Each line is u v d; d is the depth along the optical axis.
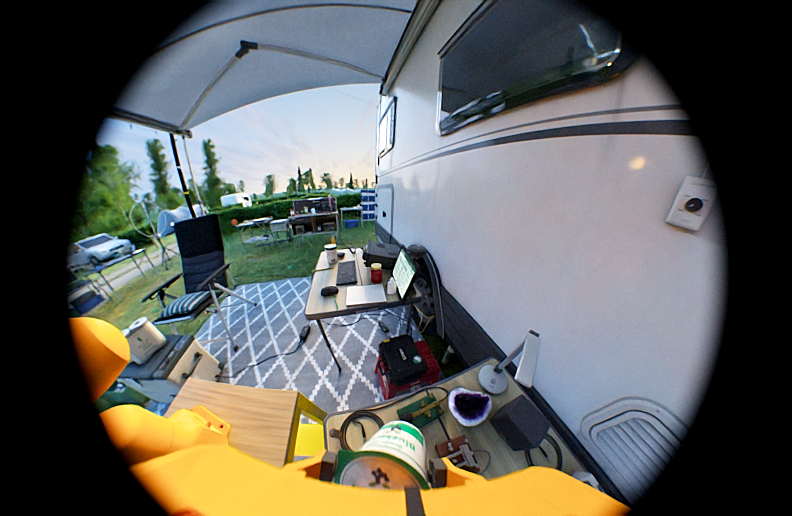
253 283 1.874
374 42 0.608
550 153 0.258
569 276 0.279
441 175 0.739
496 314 0.532
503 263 0.484
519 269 0.425
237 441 0.177
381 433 0.095
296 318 1.416
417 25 0.431
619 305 0.172
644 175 0.101
